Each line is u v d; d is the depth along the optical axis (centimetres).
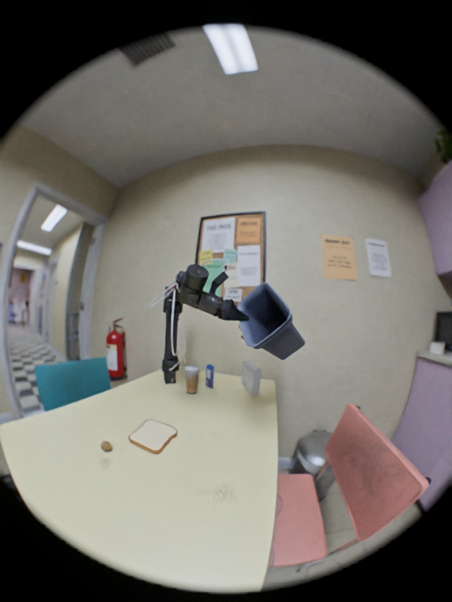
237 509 14.3
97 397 42.9
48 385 36.3
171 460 25.7
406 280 64.1
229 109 61.3
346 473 21.9
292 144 88.5
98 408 37.0
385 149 50.3
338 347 77.0
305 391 80.2
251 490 18.9
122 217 132.1
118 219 134.0
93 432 26.0
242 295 92.6
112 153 86.6
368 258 73.3
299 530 13.7
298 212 86.7
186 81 32.8
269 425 42.7
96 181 108.4
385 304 69.2
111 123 52.3
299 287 85.1
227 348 94.2
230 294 94.2
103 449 21.1
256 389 65.1
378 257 71.0
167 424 39.6
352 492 15.0
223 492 18.4
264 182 93.6
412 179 53.7
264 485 20.0
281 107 53.7
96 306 133.2
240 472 24.1
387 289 69.0
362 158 70.6
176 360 69.2
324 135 68.6
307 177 85.2
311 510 20.7
